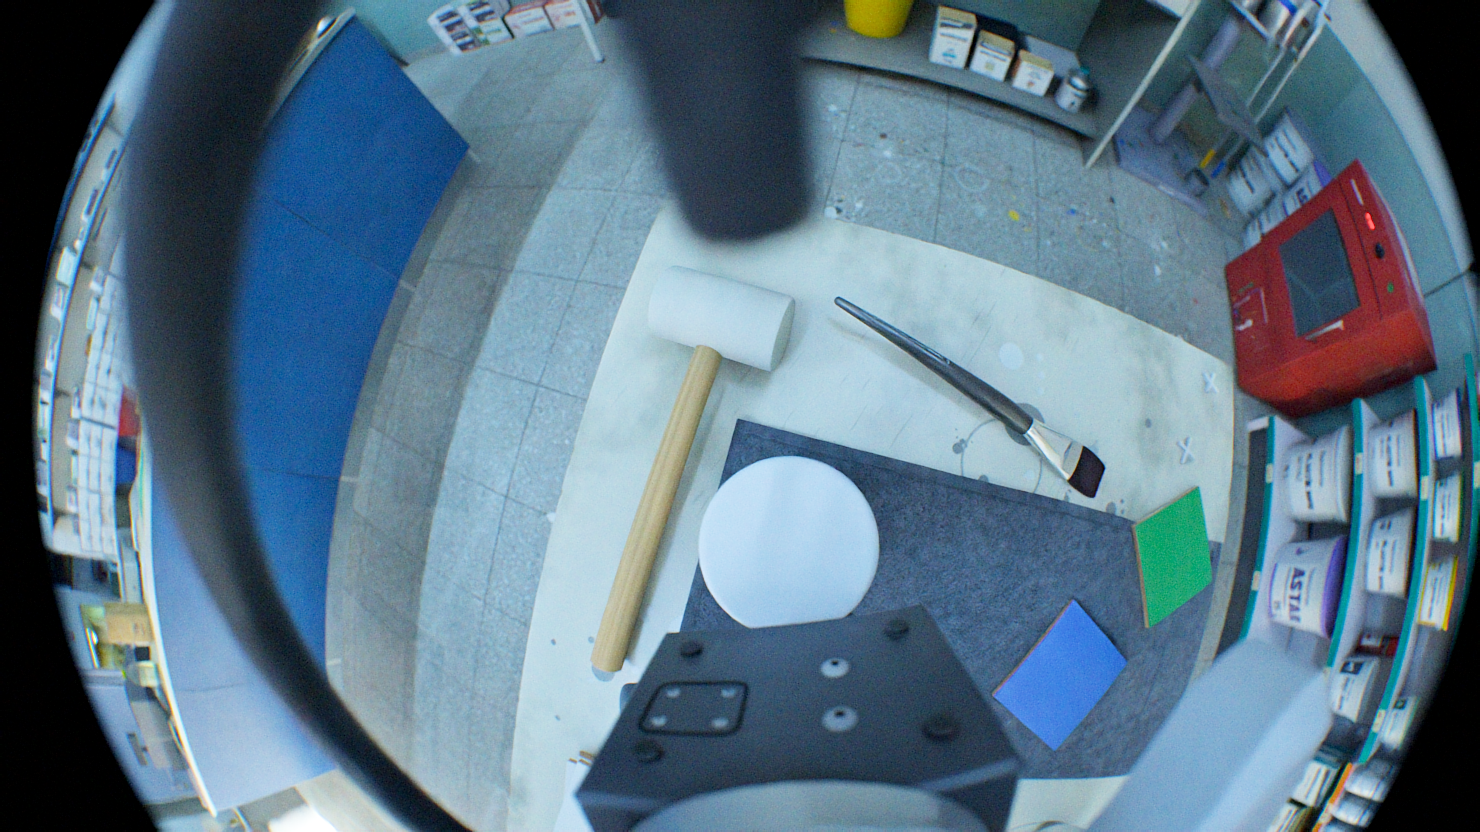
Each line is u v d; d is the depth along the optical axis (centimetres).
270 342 75.0
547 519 111.6
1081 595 28.7
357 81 71.6
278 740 63.2
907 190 119.6
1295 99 50.1
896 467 32.4
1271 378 79.1
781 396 34.7
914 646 8.9
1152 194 112.4
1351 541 38.0
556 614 33.1
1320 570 47.9
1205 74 64.9
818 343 35.2
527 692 31.9
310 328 89.5
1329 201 40.4
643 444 35.1
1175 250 107.7
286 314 78.9
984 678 28.5
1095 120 104.7
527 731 31.2
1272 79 53.7
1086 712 25.8
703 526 14.5
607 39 150.3
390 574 113.4
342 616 112.4
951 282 35.1
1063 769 25.4
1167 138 112.4
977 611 29.6
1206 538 27.0
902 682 7.7
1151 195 112.4
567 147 136.7
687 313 30.9
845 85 130.3
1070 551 29.5
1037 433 30.5
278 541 83.1
